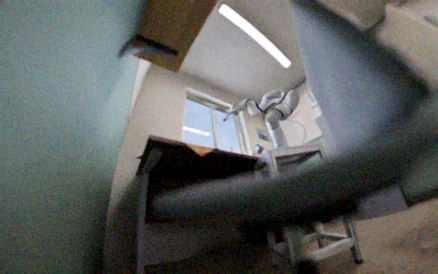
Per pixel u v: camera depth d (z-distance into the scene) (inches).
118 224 32.23
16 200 3.09
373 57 4.89
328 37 7.91
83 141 10.43
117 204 34.89
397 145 3.01
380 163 3.23
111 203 34.00
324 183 4.19
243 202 5.75
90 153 13.03
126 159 43.30
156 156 25.86
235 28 67.15
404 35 34.07
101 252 23.78
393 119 4.85
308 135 87.73
